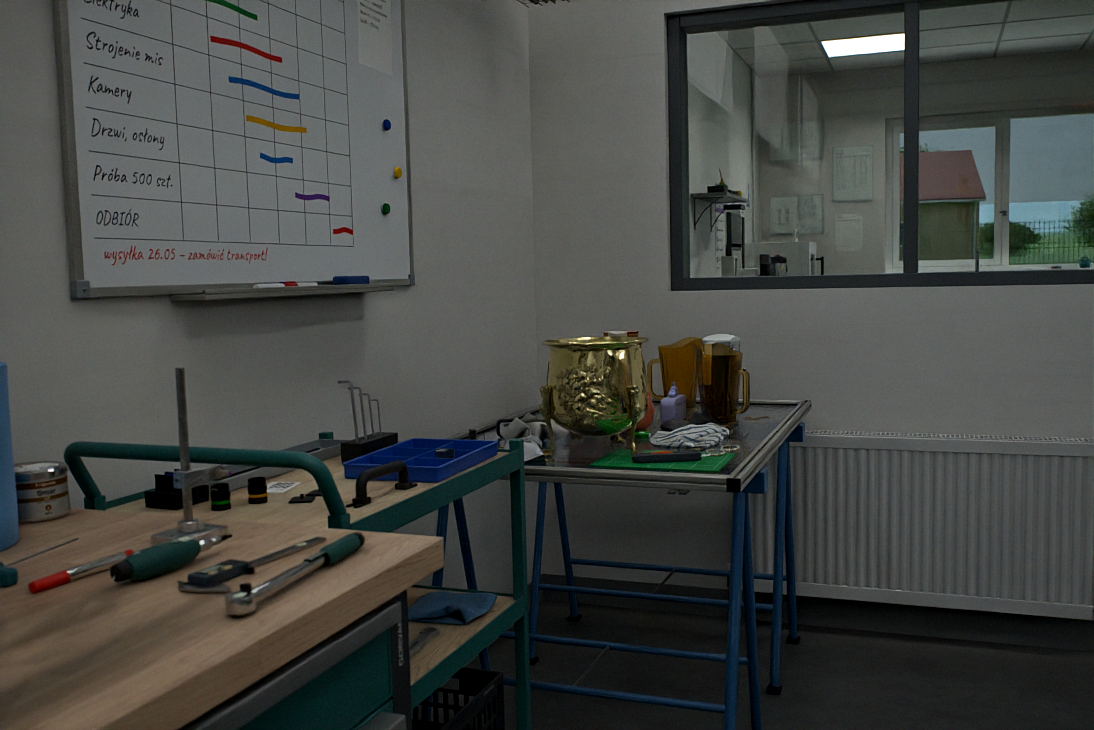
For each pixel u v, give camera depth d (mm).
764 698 2889
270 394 2242
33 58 1641
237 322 2134
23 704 826
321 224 2402
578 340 2603
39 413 1660
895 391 3309
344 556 1234
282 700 1063
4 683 872
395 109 2726
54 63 1681
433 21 2953
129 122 1824
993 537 3151
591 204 3616
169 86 1919
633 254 3579
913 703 2828
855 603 3412
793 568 3223
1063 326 3116
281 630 1002
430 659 1864
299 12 2310
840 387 3370
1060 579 3096
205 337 2040
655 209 3536
